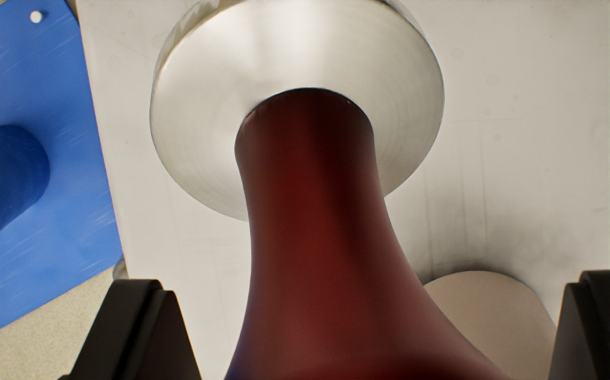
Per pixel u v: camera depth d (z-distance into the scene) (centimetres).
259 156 11.4
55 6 100.8
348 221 9.7
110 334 7.4
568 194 20.3
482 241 20.7
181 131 12.9
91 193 108.6
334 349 7.2
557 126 19.8
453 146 19.9
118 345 7.2
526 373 15.1
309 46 11.8
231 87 12.1
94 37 18.8
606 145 20.0
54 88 104.1
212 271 20.7
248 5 11.5
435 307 8.7
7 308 113.5
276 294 8.8
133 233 20.4
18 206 95.0
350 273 8.7
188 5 18.7
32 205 108.9
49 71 103.4
